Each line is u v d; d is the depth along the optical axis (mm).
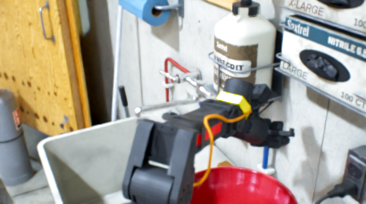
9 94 2417
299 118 980
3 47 2496
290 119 1012
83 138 1532
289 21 819
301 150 1000
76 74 2256
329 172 926
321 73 747
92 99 3283
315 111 923
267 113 1097
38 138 2686
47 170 1306
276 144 863
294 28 810
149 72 1886
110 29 2325
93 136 1548
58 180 1540
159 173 544
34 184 2615
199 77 1401
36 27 2209
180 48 1513
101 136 1563
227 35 926
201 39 1345
